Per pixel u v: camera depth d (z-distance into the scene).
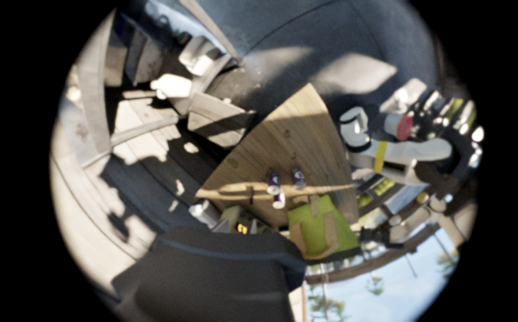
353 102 0.561
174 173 0.451
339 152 0.229
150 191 0.289
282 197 0.281
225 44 0.303
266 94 0.762
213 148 0.861
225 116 0.484
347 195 0.318
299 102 0.179
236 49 0.527
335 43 0.396
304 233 0.260
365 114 0.474
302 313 0.293
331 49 0.443
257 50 0.537
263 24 0.377
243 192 0.337
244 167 0.279
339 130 0.711
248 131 0.962
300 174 0.239
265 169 0.277
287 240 0.058
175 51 0.316
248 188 0.324
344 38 0.337
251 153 0.253
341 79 0.586
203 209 0.339
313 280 0.640
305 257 0.183
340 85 0.620
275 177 0.258
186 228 0.055
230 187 0.330
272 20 0.347
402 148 0.162
